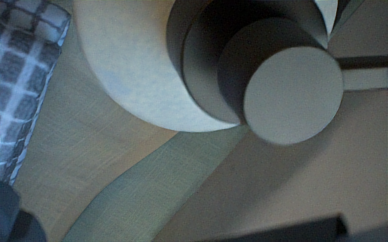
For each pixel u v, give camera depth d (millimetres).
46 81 248
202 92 119
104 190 338
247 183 666
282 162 626
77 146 320
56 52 228
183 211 773
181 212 777
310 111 102
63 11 254
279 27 103
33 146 319
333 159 552
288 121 102
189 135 319
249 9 114
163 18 129
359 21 639
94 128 314
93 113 309
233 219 653
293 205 569
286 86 99
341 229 52
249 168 680
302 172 585
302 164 592
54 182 332
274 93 99
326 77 100
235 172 704
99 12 136
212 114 122
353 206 496
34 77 222
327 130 585
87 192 337
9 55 219
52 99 303
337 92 102
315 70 99
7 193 103
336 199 519
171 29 123
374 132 522
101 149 321
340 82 101
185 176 335
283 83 99
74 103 305
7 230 101
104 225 353
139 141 319
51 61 226
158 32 131
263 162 660
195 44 114
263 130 102
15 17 243
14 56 219
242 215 641
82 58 291
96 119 311
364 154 518
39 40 228
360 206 489
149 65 137
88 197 339
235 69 102
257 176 655
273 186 617
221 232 661
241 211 647
